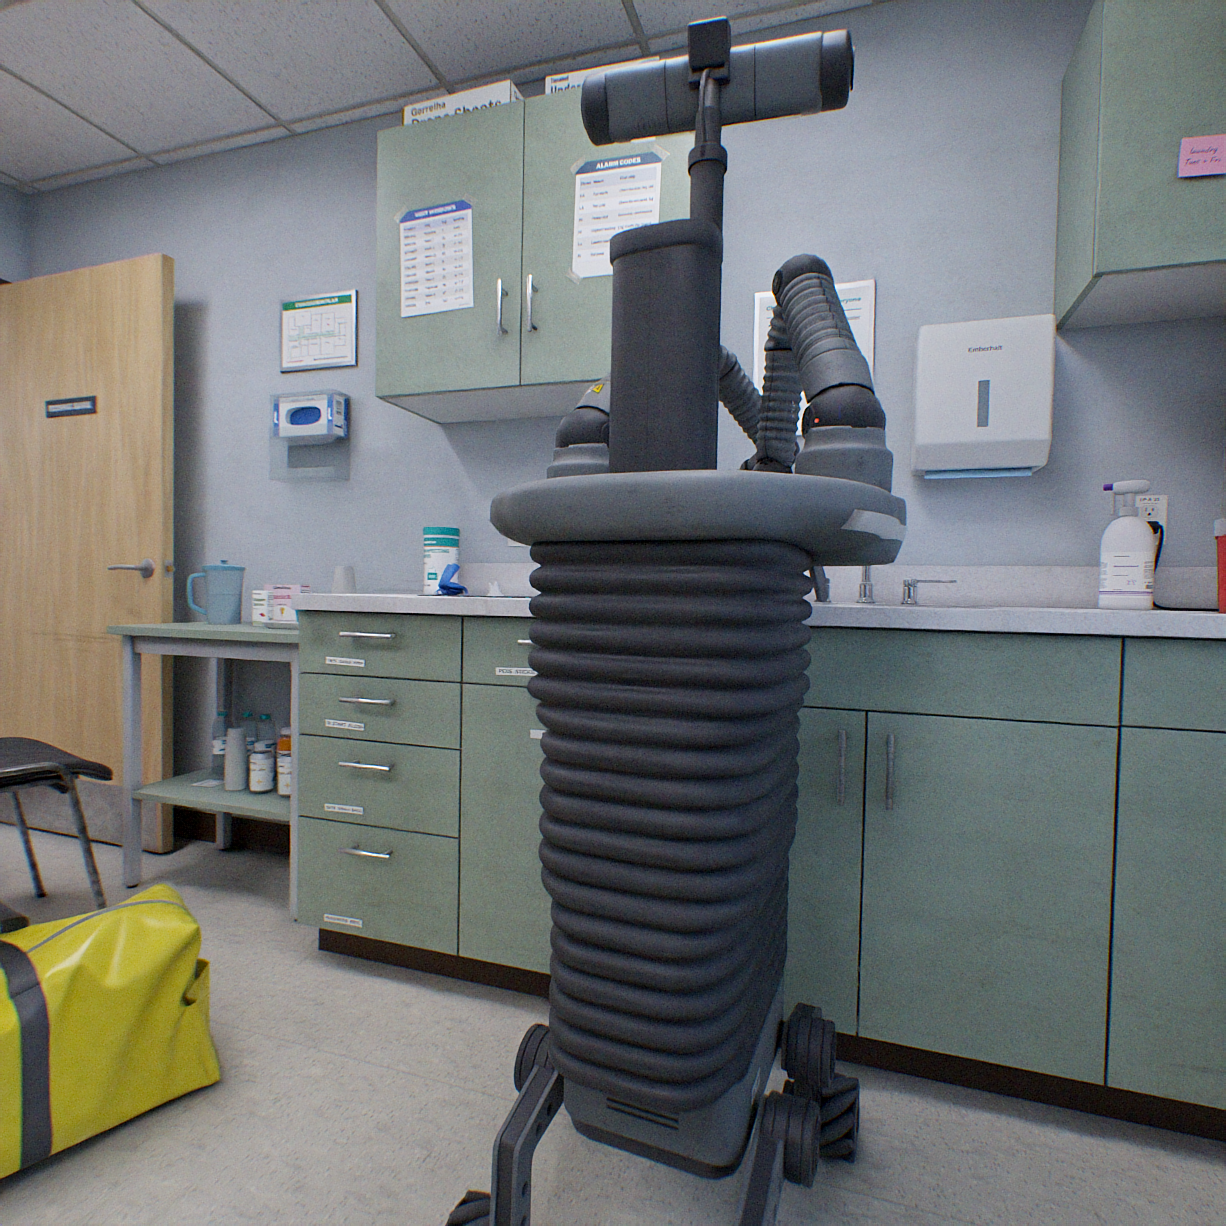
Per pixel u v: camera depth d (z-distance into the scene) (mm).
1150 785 1198
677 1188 1126
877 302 1867
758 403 1386
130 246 2682
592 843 837
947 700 1293
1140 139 1411
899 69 1838
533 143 1817
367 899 1699
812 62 1014
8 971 1156
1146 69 1406
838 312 1080
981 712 1276
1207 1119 1251
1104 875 1222
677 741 798
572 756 847
